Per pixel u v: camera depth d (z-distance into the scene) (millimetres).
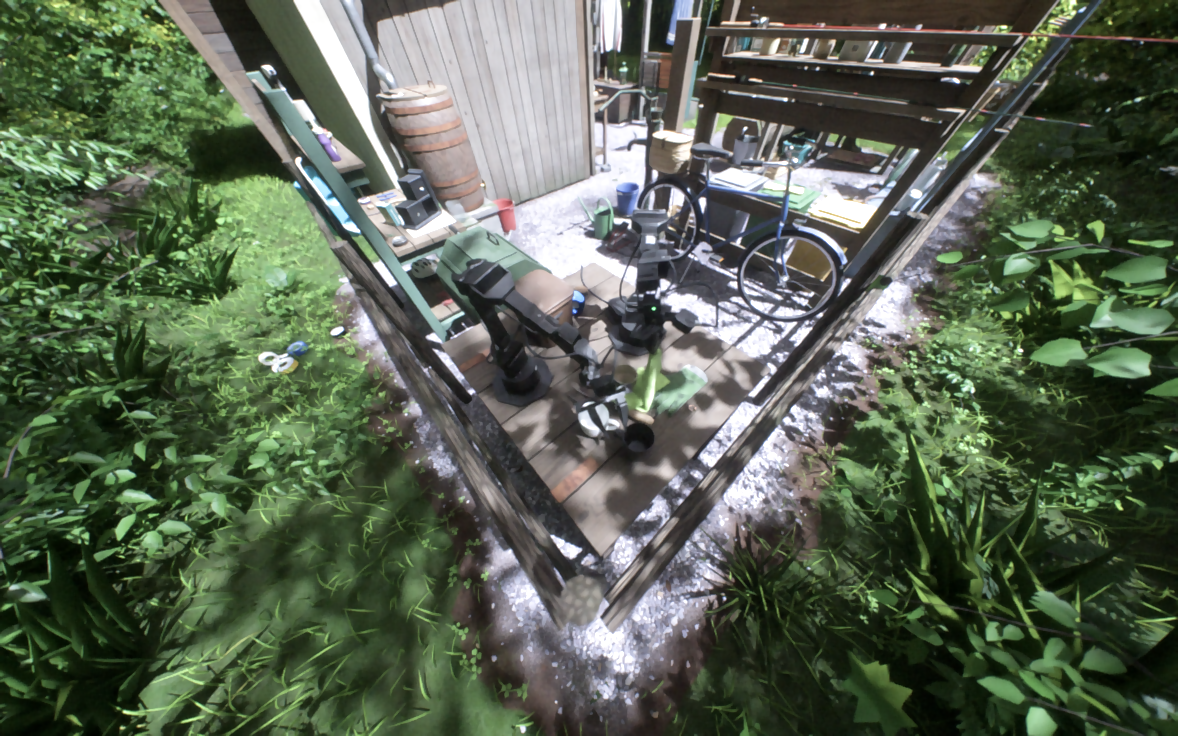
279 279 2631
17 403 1559
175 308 2338
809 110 1679
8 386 1596
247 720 985
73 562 1175
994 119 1594
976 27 1206
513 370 876
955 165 1778
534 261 1293
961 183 1505
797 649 1017
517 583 1275
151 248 2622
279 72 3614
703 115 2041
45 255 2295
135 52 7795
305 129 1039
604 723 1021
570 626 1178
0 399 1112
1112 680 885
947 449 1523
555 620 515
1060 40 1352
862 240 1783
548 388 964
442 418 765
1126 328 831
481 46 2518
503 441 1678
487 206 2721
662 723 1015
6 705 930
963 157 1740
